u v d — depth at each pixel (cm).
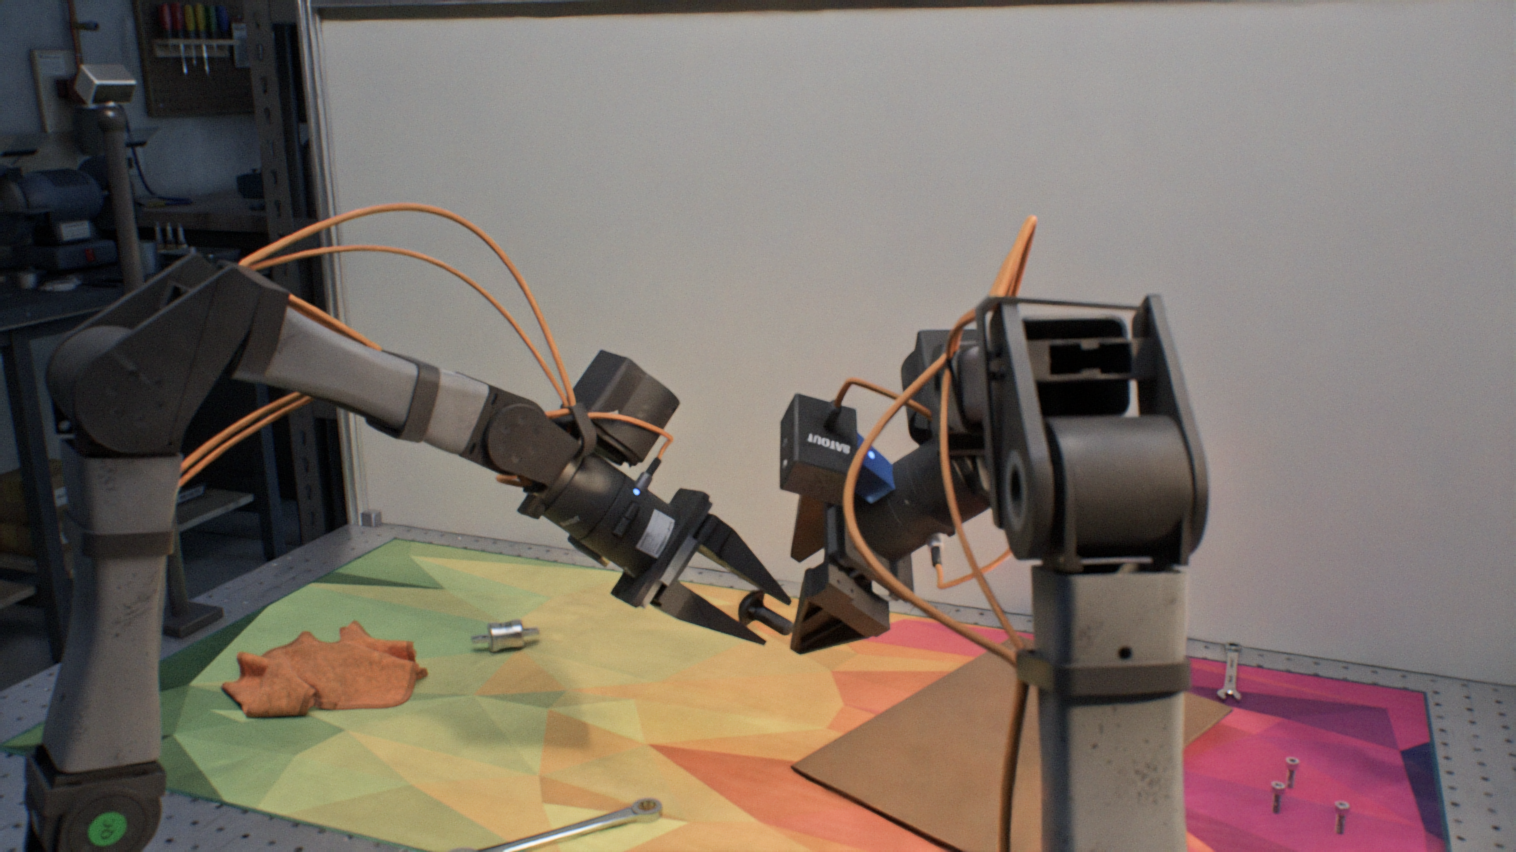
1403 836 101.4
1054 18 125.2
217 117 395.8
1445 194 116.8
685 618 101.3
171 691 126.4
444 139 153.5
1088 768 59.6
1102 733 59.5
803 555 105.5
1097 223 128.4
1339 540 127.5
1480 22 112.6
